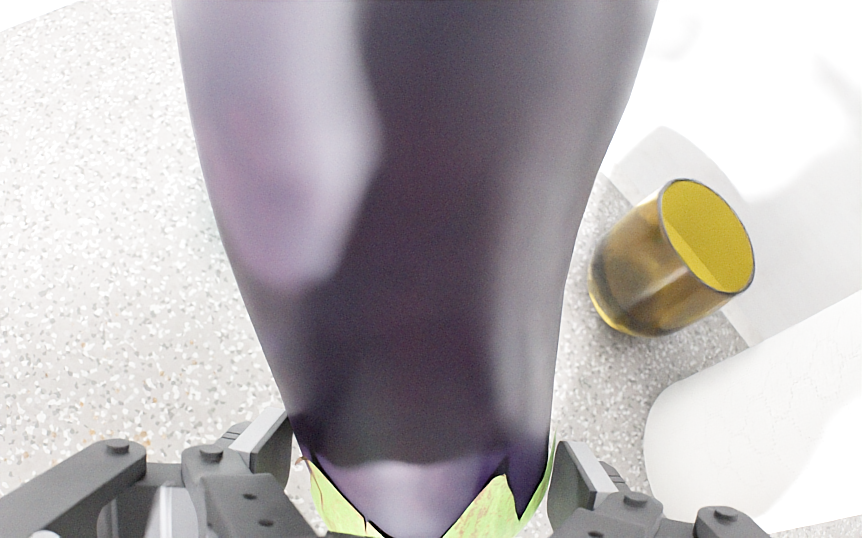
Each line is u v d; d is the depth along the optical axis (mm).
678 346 399
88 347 270
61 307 273
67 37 339
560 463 155
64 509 87
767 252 393
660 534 113
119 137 323
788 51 314
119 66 343
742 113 358
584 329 376
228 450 125
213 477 100
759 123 352
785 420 259
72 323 272
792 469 255
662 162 421
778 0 302
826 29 290
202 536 100
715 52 349
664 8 358
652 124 411
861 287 349
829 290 369
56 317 270
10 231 278
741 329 429
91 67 336
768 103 341
